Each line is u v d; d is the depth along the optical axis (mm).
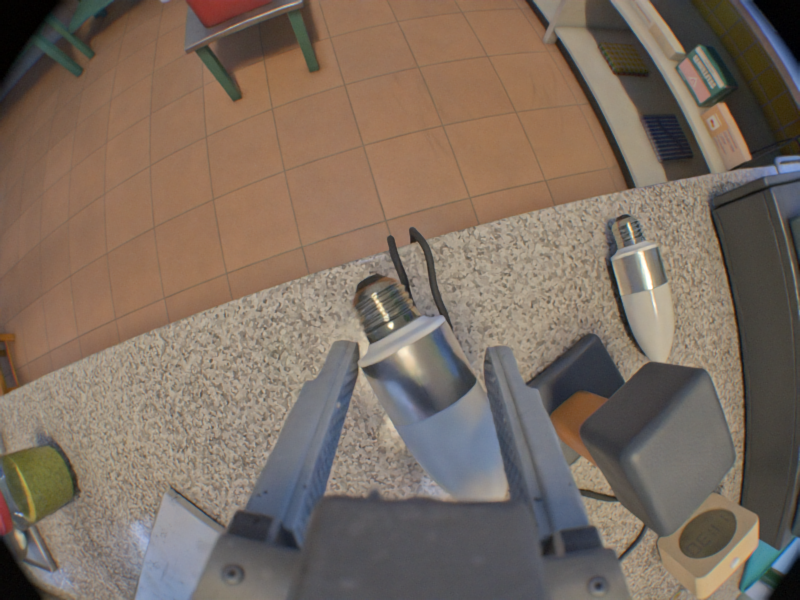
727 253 265
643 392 152
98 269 1205
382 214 1208
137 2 1272
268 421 273
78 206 1217
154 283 1202
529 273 276
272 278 1201
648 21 702
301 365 274
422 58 1232
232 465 271
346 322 275
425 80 1227
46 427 273
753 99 721
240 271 1202
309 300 276
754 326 244
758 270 226
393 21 1240
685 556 216
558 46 1221
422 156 1215
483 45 1235
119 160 1223
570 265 277
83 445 271
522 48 1235
